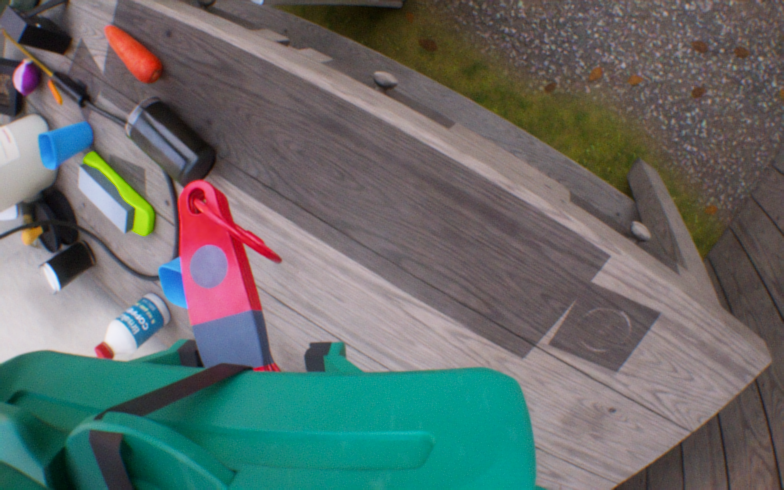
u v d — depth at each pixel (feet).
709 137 3.498
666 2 3.135
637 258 1.479
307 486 0.280
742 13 2.850
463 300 1.773
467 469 0.296
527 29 3.727
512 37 3.807
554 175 3.525
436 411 0.383
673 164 3.749
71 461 0.271
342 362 0.551
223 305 0.593
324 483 0.284
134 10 1.708
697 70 3.290
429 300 1.828
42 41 1.709
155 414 0.361
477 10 3.798
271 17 3.718
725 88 3.241
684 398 1.613
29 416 0.262
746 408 2.215
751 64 3.023
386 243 1.779
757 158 3.358
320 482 0.285
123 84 1.918
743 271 3.101
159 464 0.266
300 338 2.190
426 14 3.967
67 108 2.173
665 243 2.470
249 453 0.329
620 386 1.698
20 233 2.809
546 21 3.634
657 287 1.471
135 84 1.888
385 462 0.323
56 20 1.924
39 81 2.200
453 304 1.798
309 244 1.913
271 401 0.403
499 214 1.573
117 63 1.877
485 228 1.613
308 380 0.447
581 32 3.566
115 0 1.720
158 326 2.450
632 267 1.478
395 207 1.699
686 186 3.779
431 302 1.829
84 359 0.457
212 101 1.774
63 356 0.456
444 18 3.931
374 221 1.755
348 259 1.876
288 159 1.767
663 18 3.215
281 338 2.243
